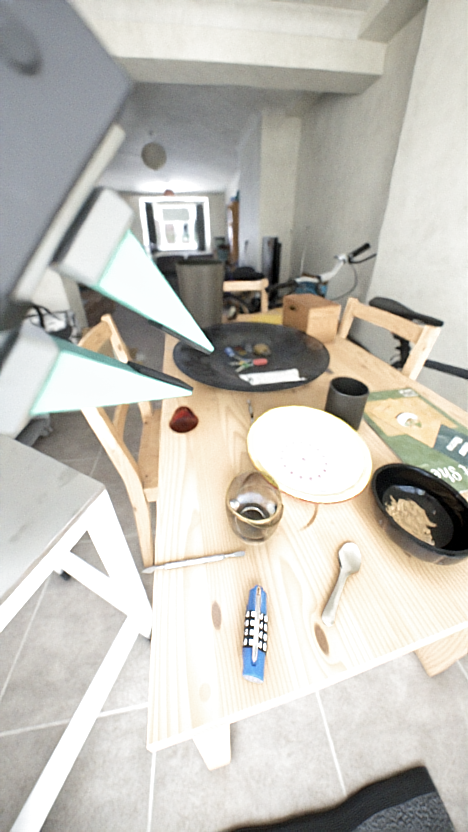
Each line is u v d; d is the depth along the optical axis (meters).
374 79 1.601
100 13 1.271
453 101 0.959
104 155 0.067
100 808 0.494
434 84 1.026
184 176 5.727
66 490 0.425
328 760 0.539
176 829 0.474
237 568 0.311
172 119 2.882
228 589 0.291
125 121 2.893
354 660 0.236
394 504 0.369
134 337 2.998
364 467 0.391
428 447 0.474
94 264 0.069
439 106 1.015
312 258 2.726
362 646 0.245
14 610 0.314
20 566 0.323
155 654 0.244
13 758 0.546
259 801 0.498
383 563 0.310
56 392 0.074
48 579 0.861
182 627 0.262
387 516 0.311
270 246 2.342
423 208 1.136
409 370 0.726
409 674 0.649
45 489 0.427
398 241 1.296
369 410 0.580
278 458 0.461
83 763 0.541
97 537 0.458
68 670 0.669
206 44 1.387
